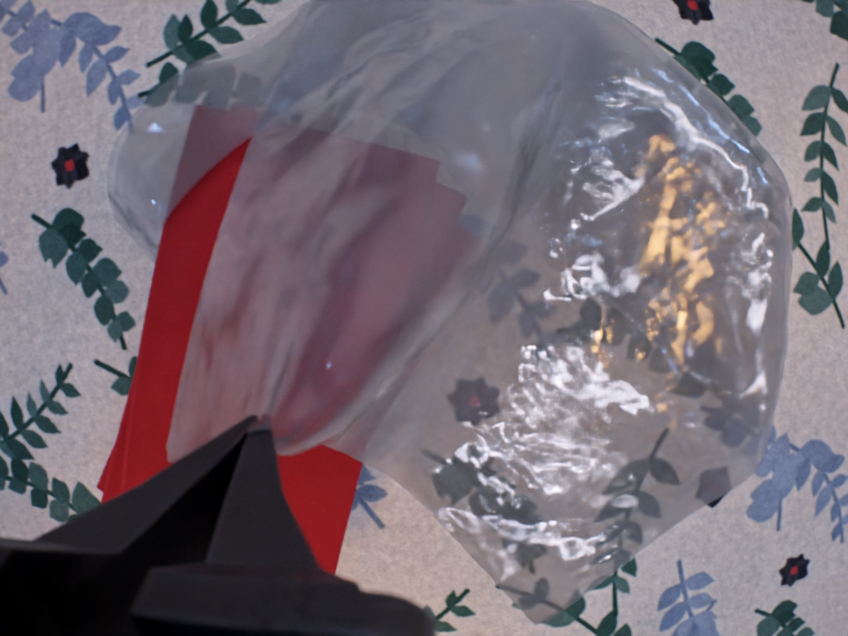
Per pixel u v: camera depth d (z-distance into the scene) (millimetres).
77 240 245
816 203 255
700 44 246
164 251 207
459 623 269
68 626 55
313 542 221
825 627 280
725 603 274
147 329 209
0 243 243
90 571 61
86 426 253
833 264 258
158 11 236
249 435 111
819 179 254
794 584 276
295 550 72
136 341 250
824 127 252
